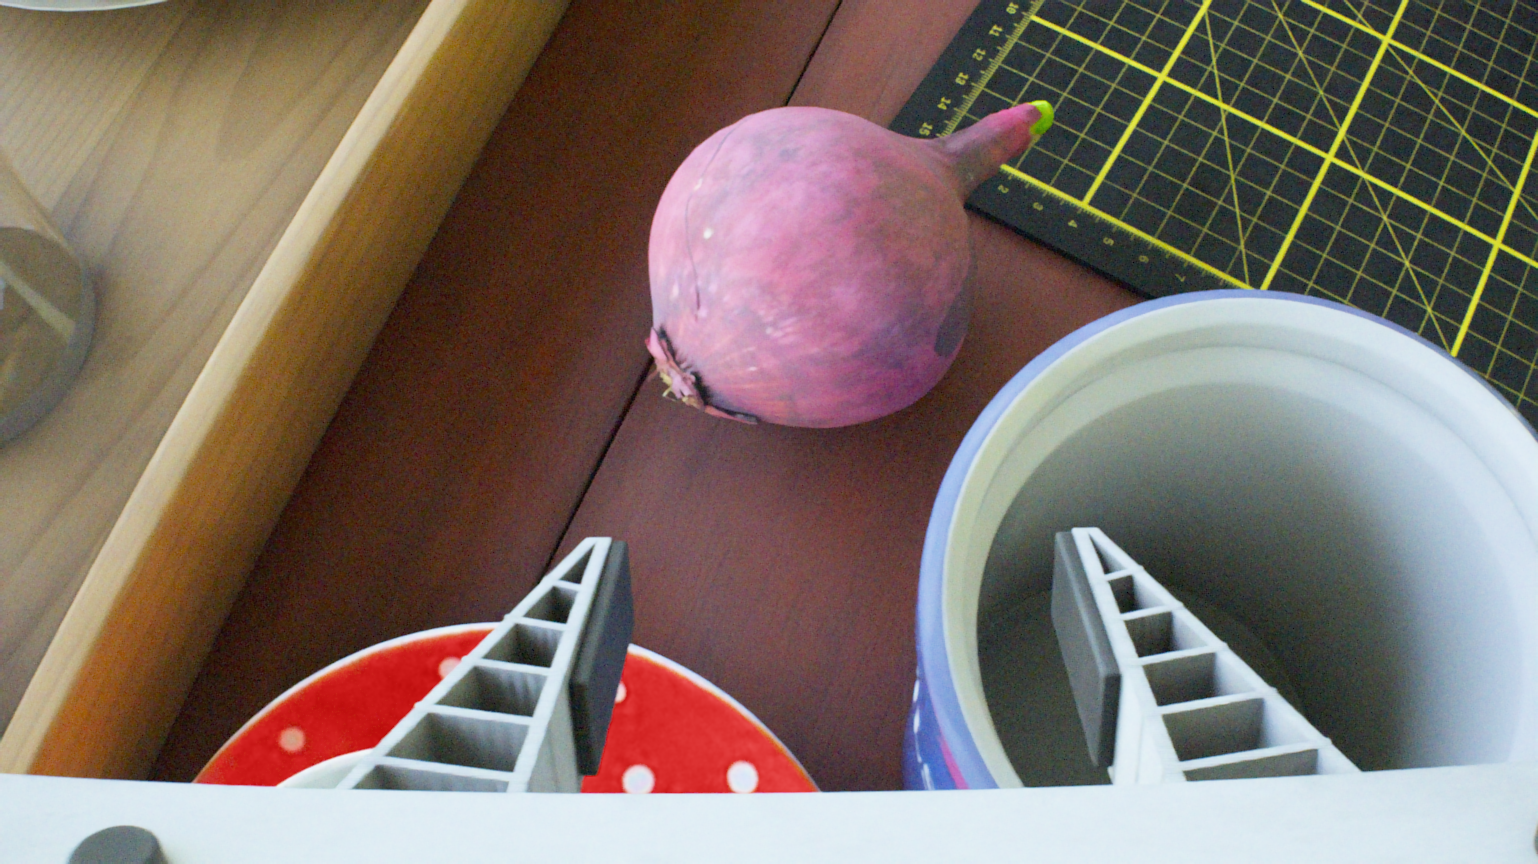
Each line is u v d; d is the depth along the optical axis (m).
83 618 0.263
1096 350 0.194
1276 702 0.126
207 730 0.297
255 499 0.304
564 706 0.136
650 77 0.370
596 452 0.323
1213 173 0.347
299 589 0.311
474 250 0.348
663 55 0.373
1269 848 0.077
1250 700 0.127
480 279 0.344
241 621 0.308
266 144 0.354
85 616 0.263
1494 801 0.079
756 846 0.080
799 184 0.266
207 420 0.280
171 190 0.350
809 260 0.264
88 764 0.268
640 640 0.304
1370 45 0.364
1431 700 0.220
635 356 0.333
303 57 0.367
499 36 0.346
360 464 0.324
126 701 0.276
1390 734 0.236
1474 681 0.203
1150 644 0.145
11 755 0.251
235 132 0.357
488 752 0.131
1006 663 0.288
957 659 0.176
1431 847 0.076
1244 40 0.365
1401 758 0.229
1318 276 0.333
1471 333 0.325
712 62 0.371
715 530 0.314
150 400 0.323
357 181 0.305
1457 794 0.080
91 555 0.307
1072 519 0.252
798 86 0.367
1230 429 0.223
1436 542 0.210
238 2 0.377
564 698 0.136
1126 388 0.206
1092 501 0.247
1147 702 0.128
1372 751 0.244
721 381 0.283
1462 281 0.331
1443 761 0.208
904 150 0.281
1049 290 0.337
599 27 0.378
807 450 0.321
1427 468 0.202
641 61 0.372
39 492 0.314
